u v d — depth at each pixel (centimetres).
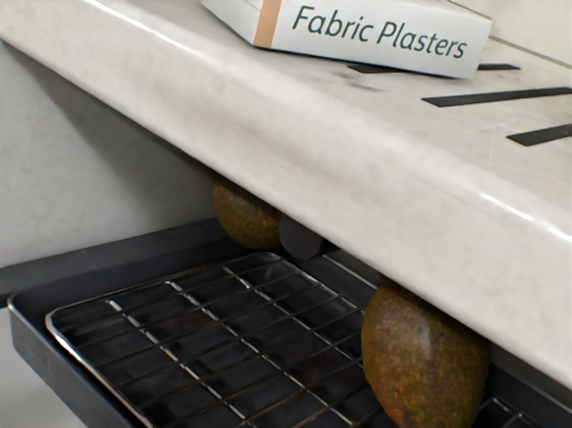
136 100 28.8
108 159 45.3
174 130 27.6
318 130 23.0
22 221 42.5
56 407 67.6
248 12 26.8
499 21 51.6
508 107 28.8
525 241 19.1
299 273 52.5
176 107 27.3
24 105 39.0
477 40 30.2
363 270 52.8
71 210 44.9
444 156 20.8
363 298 51.6
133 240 49.0
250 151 25.1
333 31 27.4
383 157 21.6
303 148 23.6
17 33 33.9
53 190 43.2
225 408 40.6
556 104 32.1
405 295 37.9
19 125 39.4
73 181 44.0
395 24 28.3
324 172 23.2
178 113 27.3
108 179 46.1
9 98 38.1
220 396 38.7
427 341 36.4
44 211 43.4
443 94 27.9
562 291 18.6
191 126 26.9
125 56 28.8
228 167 26.0
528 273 19.2
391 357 37.3
